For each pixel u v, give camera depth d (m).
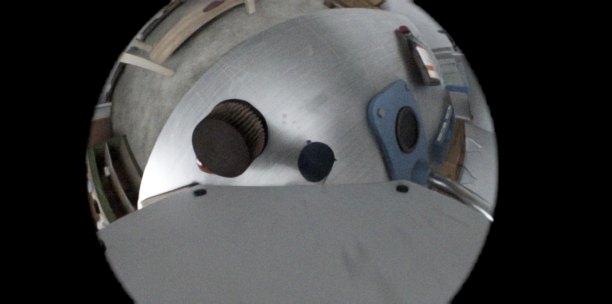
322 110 0.146
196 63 0.679
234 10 0.486
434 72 0.089
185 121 0.123
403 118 0.148
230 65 0.112
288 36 0.107
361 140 0.164
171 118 0.116
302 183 0.170
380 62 0.128
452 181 0.093
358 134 0.161
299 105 0.140
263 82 0.126
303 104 0.141
